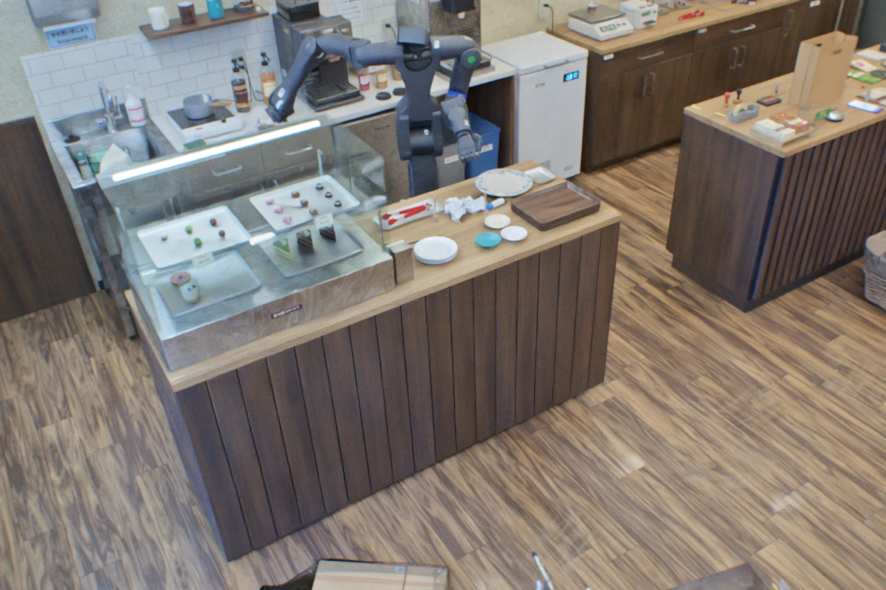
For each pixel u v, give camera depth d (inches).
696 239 166.33
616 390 145.18
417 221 126.44
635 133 210.84
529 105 190.18
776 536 118.63
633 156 218.34
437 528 122.38
